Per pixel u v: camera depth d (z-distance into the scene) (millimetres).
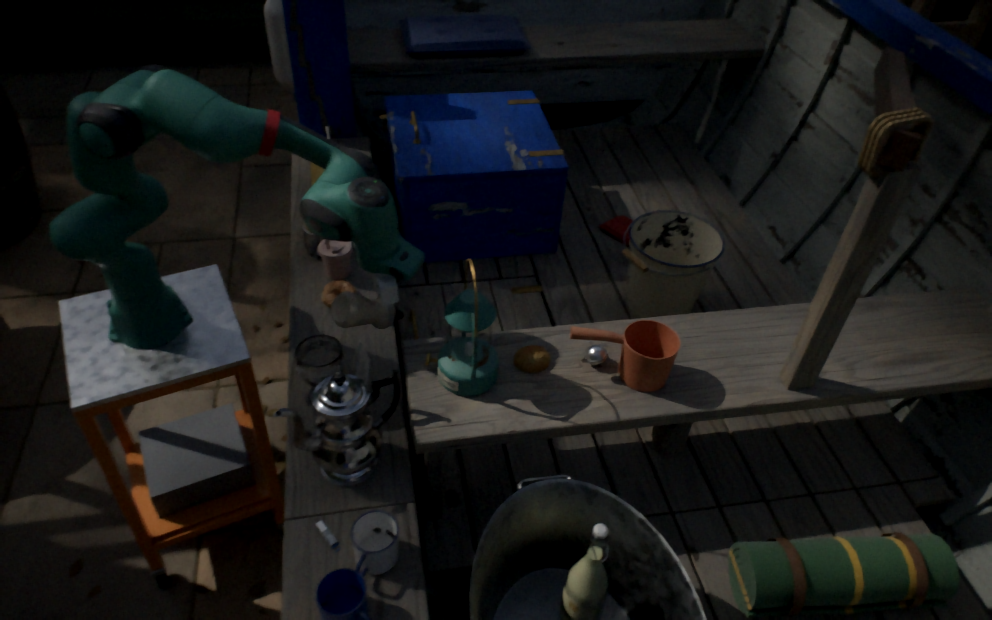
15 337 2888
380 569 1329
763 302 2202
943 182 1939
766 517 1665
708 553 1594
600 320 2111
